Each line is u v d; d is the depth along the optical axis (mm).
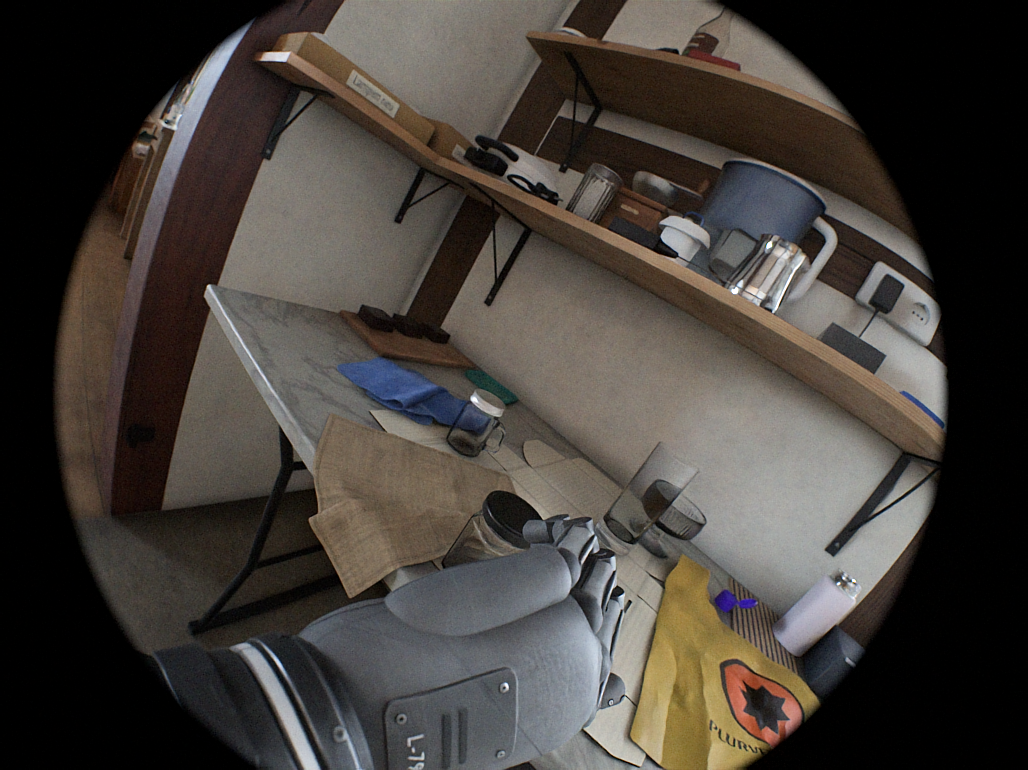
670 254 540
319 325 692
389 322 807
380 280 1075
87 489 857
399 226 1014
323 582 1062
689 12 741
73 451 906
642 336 801
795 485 642
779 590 643
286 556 866
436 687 98
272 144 689
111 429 814
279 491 721
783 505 651
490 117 996
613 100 793
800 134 533
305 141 732
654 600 478
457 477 490
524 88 980
